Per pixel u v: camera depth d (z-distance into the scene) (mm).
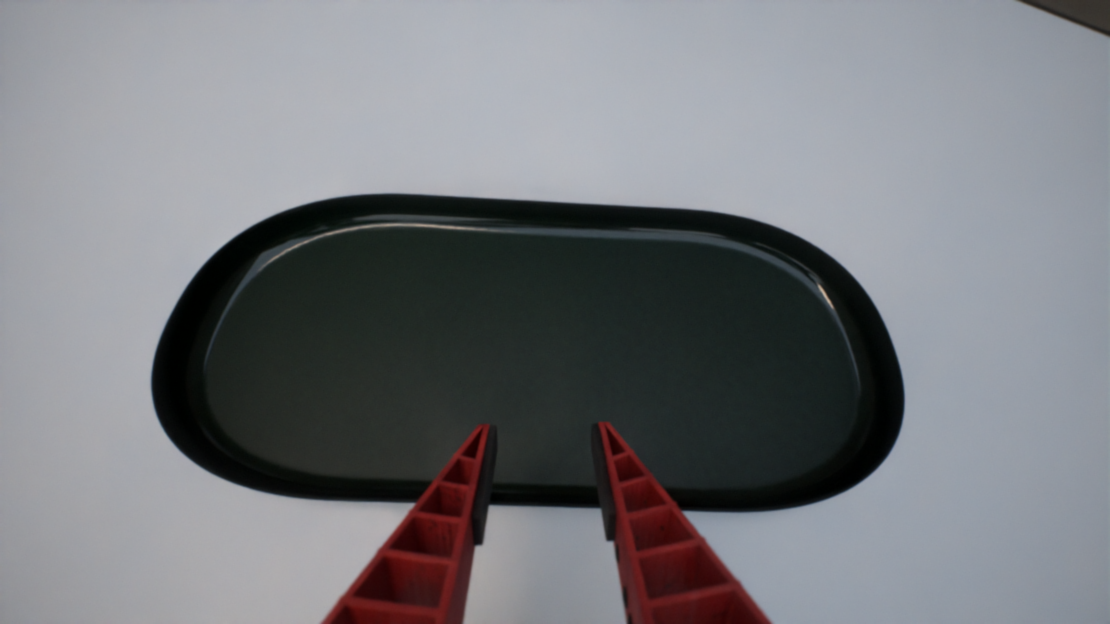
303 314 190
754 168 254
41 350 180
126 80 261
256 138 244
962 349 203
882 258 227
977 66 315
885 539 163
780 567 157
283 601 144
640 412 177
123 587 144
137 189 223
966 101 294
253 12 300
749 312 202
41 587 143
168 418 154
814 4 345
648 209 209
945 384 194
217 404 170
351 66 279
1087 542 166
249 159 236
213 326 184
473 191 234
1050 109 294
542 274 207
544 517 160
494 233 217
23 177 222
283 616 142
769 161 257
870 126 277
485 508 96
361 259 205
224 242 210
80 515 153
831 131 273
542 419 174
